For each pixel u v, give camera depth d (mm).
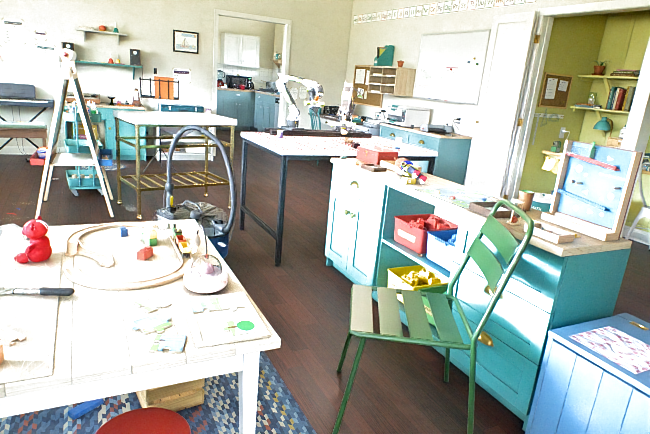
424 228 2638
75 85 3678
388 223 2749
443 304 1921
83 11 6113
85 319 1381
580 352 1571
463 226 2130
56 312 1400
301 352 2312
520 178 5026
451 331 1711
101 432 1292
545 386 1714
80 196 4588
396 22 6649
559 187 2042
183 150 7030
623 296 3350
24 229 1683
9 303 1426
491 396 2106
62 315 1392
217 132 10241
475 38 5330
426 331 1695
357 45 7605
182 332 1359
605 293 1866
